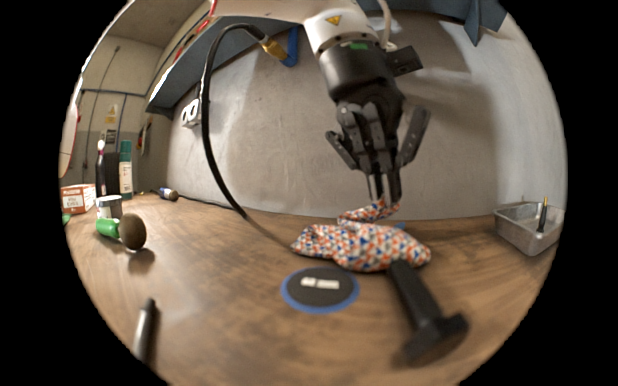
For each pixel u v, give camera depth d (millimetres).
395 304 73
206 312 61
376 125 140
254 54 365
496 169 165
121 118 944
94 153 569
